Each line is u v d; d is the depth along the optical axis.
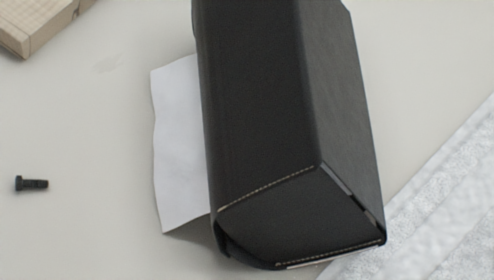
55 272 1.152
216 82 1.150
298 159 1.058
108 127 1.238
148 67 1.279
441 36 1.321
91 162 1.215
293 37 1.112
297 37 1.111
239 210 1.097
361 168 1.139
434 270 1.169
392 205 1.204
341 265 1.166
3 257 1.157
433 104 1.275
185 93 1.237
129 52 1.287
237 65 1.142
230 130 1.115
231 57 1.151
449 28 1.327
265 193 1.080
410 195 1.211
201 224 1.186
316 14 1.171
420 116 1.266
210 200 1.106
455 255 1.179
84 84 1.263
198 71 1.186
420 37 1.319
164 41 1.297
